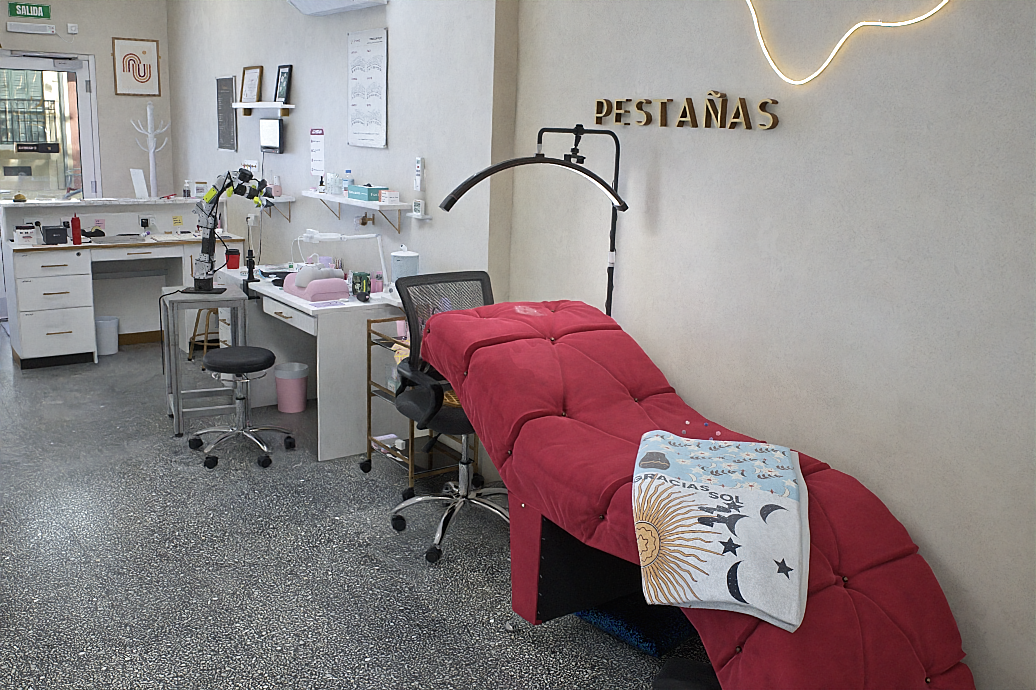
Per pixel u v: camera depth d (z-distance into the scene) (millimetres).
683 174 3208
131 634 2912
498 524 3842
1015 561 2387
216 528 3701
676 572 2242
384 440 4320
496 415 2899
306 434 4859
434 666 2810
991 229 2352
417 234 4513
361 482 4238
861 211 2656
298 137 5563
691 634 2958
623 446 2779
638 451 2686
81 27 7141
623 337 3326
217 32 6545
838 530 2406
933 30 2420
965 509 2487
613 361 3188
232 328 5081
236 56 6282
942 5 2384
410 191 4526
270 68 5813
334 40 5037
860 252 2673
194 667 2751
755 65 2907
